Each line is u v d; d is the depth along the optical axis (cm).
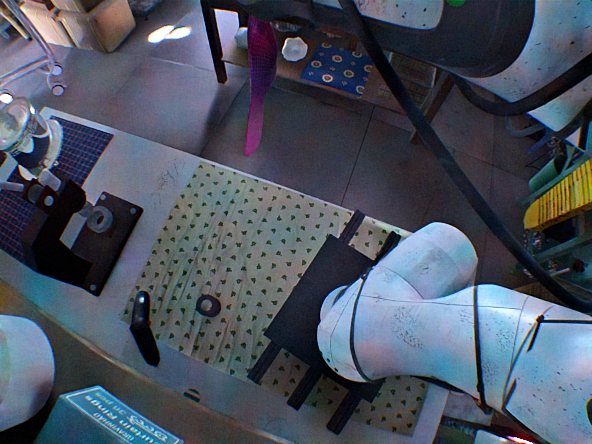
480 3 10.2
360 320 33.5
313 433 63.7
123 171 87.5
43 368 28.2
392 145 195.4
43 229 54.3
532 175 192.3
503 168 193.0
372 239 81.7
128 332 70.7
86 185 85.5
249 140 80.0
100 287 72.8
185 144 191.4
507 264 167.4
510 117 205.2
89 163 87.9
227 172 88.0
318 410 65.8
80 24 197.7
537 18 9.8
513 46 10.7
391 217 176.6
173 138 193.0
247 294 75.5
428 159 192.6
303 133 196.5
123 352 68.7
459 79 19.1
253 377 65.9
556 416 16.2
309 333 69.0
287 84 212.4
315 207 84.7
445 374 26.3
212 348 70.4
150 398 29.8
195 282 76.1
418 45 13.7
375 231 82.6
